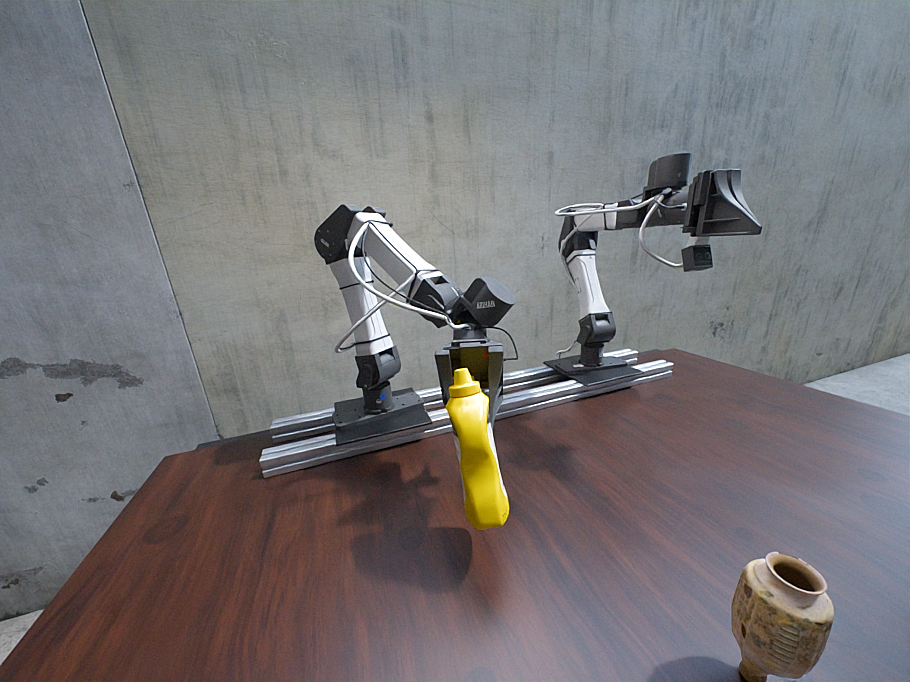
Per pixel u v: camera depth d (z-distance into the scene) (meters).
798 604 0.257
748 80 1.732
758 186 1.971
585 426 0.743
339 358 1.404
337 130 1.178
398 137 1.250
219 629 0.376
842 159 2.166
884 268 2.729
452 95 1.274
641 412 0.790
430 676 0.326
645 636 0.350
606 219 0.785
